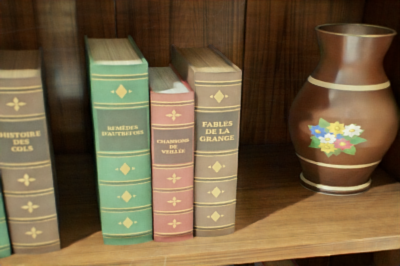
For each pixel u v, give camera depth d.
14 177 0.545
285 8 0.806
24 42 0.749
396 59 0.765
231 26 0.800
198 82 0.552
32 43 0.752
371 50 0.662
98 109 0.540
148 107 0.551
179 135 0.564
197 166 0.593
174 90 0.563
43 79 0.572
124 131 0.552
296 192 0.742
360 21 0.839
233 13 0.793
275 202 0.714
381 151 0.712
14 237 0.575
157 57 0.797
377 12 0.800
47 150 0.544
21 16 0.734
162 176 0.582
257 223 0.663
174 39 0.791
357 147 0.691
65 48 0.764
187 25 0.786
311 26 0.826
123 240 0.606
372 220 0.681
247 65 0.831
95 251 0.596
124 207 0.589
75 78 0.784
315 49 0.843
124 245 0.608
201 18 0.786
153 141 0.565
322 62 0.690
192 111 0.560
